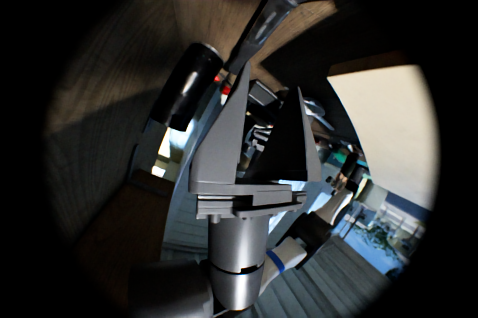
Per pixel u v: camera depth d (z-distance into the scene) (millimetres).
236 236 78
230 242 77
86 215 132
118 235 169
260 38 117
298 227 253
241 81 63
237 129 59
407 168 90
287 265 173
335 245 2571
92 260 98
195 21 140
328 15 62
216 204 57
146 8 81
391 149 92
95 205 160
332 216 253
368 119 88
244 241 77
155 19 108
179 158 3115
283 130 102
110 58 86
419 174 76
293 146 91
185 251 1070
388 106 58
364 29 53
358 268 1805
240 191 56
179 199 918
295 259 192
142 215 255
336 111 201
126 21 72
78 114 79
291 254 198
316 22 75
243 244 77
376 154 126
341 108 182
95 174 147
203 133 831
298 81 192
